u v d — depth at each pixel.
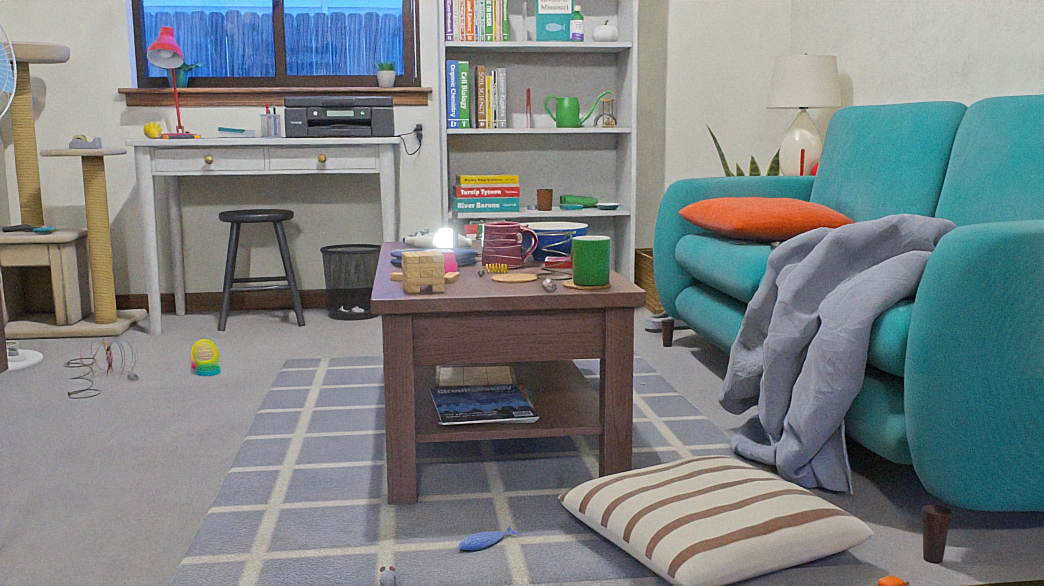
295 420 2.471
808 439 1.871
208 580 1.583
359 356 3.205
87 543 1.742
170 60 3.706
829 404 1.834
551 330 1.902
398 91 3.963
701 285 3.039
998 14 2.711
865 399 1.860
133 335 3.570
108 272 3.593
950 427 1.563
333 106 3.619
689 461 1.809
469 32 3.717
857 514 1.850
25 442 2.323
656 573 1.526
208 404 2.643
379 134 3.655
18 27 3.776
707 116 4.190
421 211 4.103
